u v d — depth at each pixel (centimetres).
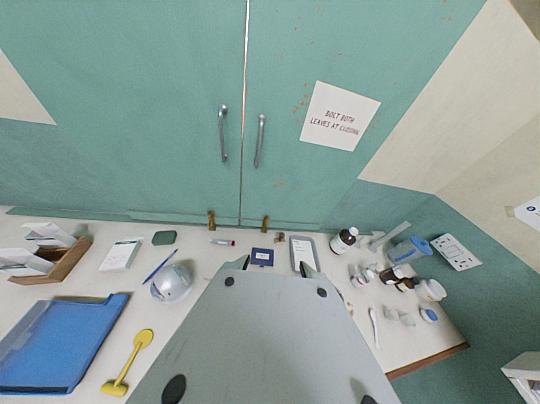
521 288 41.1
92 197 45.9
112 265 38.5
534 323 38.1
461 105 36.8
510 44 27.6
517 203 43.3
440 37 24.2
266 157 39.1
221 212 54.2
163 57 22.7
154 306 36.7
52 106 24.9
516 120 41.4
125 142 31.7
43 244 34.1
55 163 35.9
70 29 18.8
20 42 18.5
